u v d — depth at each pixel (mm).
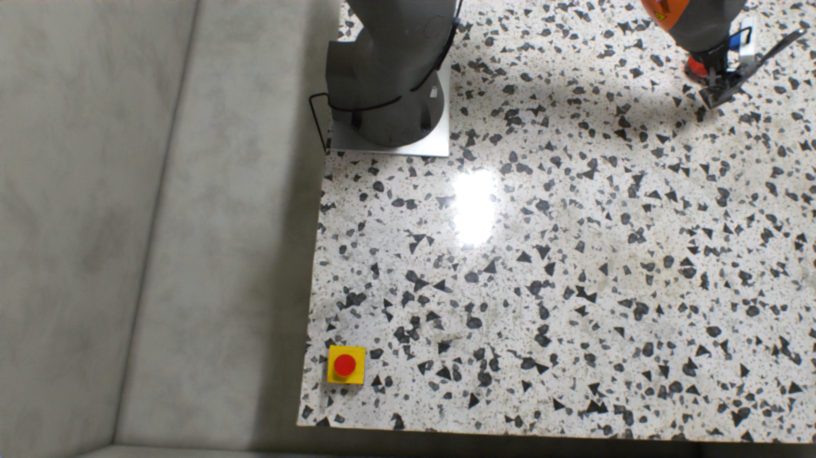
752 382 906
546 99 1067
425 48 704
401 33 664
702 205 1008
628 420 878
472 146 1027
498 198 995
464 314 924
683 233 988
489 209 987
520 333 917
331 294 925
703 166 1035
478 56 1093
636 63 1105
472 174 1008
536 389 889
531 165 1019
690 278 961
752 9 1166
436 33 682
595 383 895
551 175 1014
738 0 719
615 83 1087
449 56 1078
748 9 1166
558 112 1059
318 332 904
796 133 1068
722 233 991
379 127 959
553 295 941
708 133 1059
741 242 987
